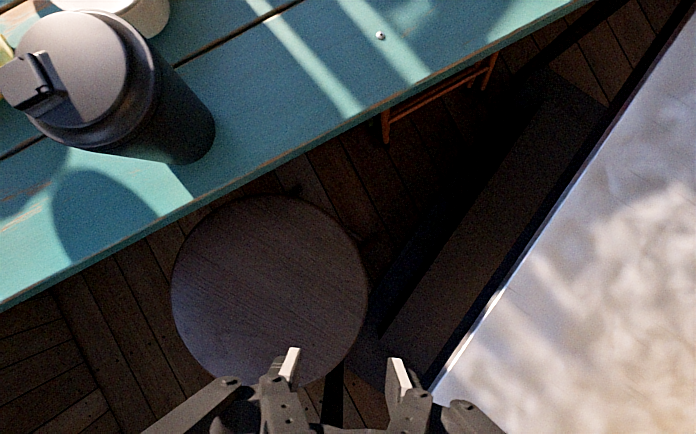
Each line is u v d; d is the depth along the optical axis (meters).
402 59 0.327
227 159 0.328
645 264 0.419
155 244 1.281
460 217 1.050
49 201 0.329
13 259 0.328
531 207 1.022
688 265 0.418
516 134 1.061
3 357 1.024
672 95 0.421
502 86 1.277
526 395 0.418
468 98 1.278
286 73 0.328
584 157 0.445
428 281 1.022
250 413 0.139
